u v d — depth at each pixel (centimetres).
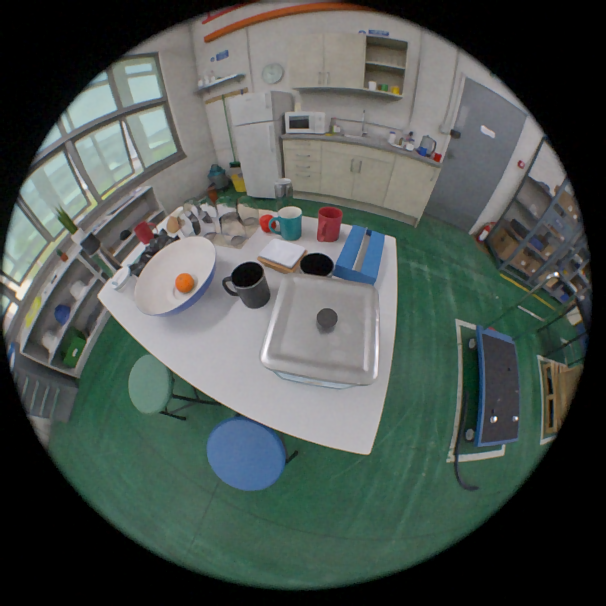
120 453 57.6
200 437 78.0
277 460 43.9
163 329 41.7
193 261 51.6
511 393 55.8
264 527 44.4
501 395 58.2
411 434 74.0
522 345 87.0
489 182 116.1
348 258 46.9
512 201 106.9
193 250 51.5
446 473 51.3
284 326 23.5
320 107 142.0
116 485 38.4
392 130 136.9
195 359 37.3
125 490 39.0
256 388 33.9
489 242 166.7
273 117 127.3
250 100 111.7
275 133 144.2
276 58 90.6
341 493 58.3
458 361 95.2
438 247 165.9
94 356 100.8
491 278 138.4
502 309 114.0
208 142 207.6
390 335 39.1
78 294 90.2
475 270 145.7
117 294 50.0
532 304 110.5
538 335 85.9
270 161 173.5
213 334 41.0
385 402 88.4
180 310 36.7
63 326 73.4
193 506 47.7
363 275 44.0
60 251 67.1
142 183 143.8
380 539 31.9
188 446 73.4
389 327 40.3
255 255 55.9
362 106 125.5
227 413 88.3
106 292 51.1
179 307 35.2
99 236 113.2
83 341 95.4
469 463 49.3
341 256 47.4
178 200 210.6
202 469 65.5
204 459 69.8
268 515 50.2
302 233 61.4
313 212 201.2
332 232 54.6
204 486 58.5
